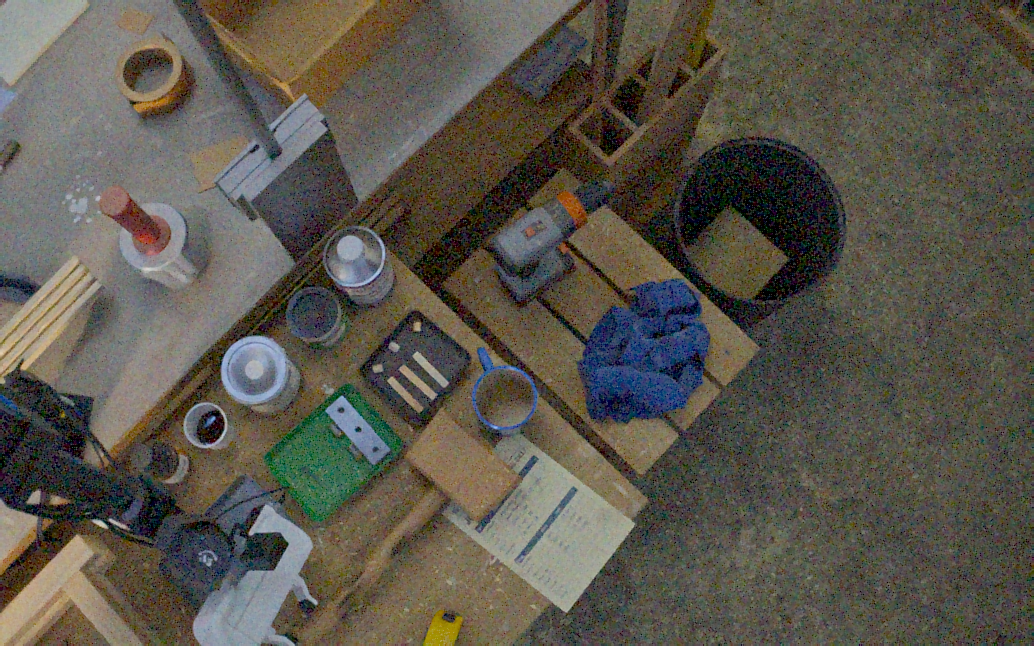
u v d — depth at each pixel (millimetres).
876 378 2174
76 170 1401
